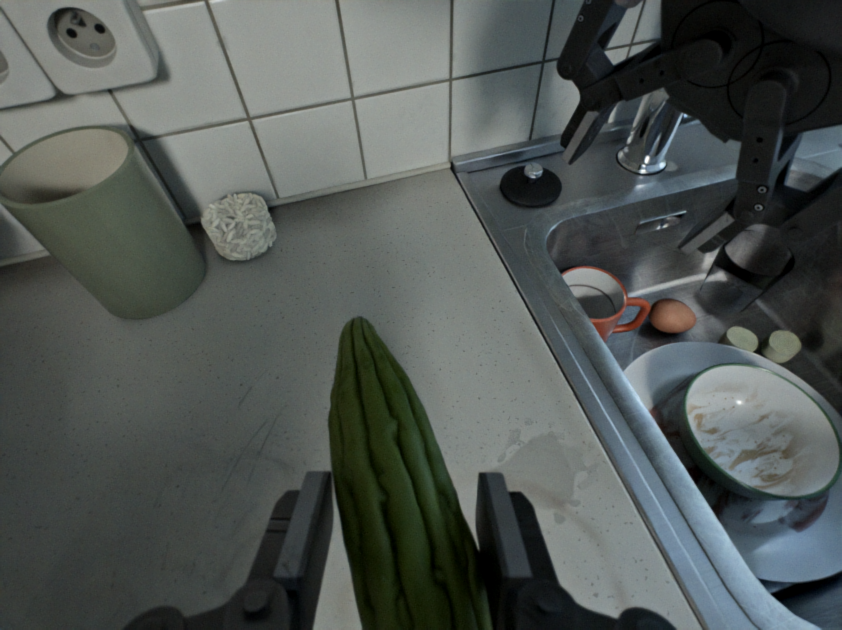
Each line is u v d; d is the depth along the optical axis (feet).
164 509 1.055
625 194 1.638
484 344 1.278
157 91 1.291
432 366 1.244
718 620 0.884
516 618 0.303
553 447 1.098
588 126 0.774
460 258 1.475
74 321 1.395
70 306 1.432
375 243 1.533
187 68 1.268
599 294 1.831
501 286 1.398
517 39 1.463
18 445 1.165
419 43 1.389
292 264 1.494
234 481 1.085
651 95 1.524
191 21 1.187
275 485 1.075
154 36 1.190
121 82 1.133
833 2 0.411
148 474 1.105
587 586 0.927
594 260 1.806
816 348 1.804
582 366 1.245
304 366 1.263
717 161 1.734
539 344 1.270
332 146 1.572
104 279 1.228
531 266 1.466
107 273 1.214
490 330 1.305
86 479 1.105
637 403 1.169
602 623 0.314
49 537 1.030
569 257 1.750
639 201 1.629
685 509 1.015
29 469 1.126
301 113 1.454
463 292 1.391
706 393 1.642
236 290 1.439
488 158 1.732
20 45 1.023
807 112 0.549
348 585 0.947
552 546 0.972
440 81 1.500
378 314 1.357
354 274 1.455
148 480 1.096
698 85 0.612
